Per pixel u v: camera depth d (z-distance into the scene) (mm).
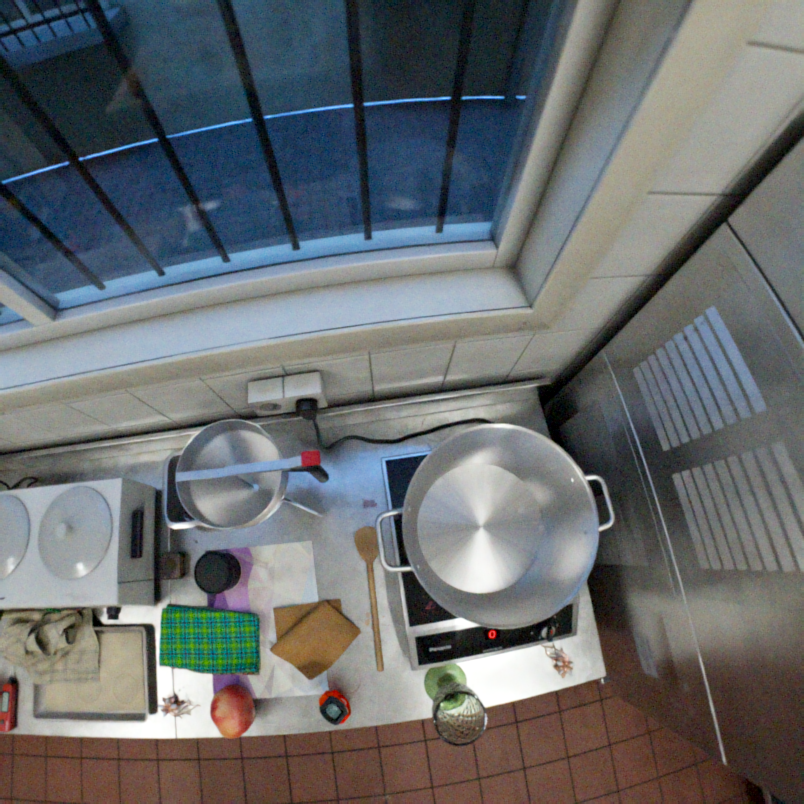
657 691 550
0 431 658
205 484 595
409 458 715
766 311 331
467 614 488
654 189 338
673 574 516
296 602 706
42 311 486
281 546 748
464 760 1250
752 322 349
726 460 407
